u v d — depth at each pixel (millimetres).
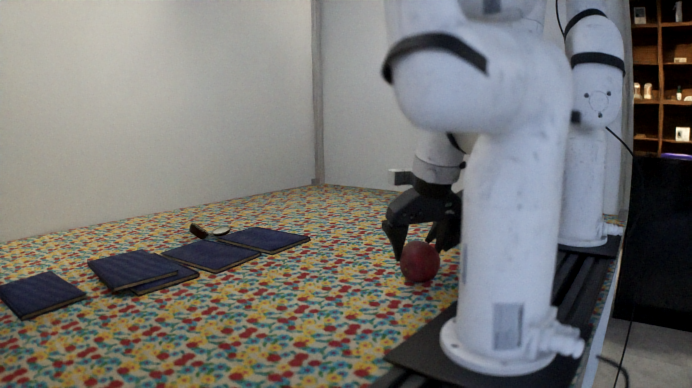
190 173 1414
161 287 679
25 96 952
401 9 306
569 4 663
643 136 3166
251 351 485
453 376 348
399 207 633
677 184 1800
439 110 295
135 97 1226
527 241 331
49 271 705
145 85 1248
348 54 1703
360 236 1001
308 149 1846
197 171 1435
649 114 3281
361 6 1619
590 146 675
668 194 1841
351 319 571
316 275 748
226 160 1525
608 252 645
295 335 527
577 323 417
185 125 1380
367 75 1654
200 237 975
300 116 1790
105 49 1124
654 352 1688
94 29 1084
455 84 281
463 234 380
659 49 2868
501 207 334
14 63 912
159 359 454
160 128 1308
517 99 305
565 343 325
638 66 3151
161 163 1324
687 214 1776
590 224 692
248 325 555
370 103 1666
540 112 321
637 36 3222
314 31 1772
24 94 949
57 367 406
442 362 373
